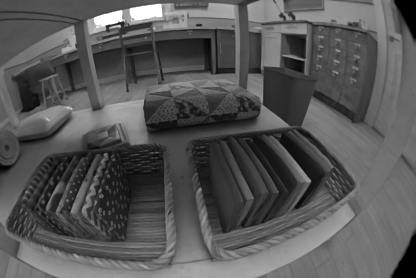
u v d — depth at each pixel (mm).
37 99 2168
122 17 2150
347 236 229
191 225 269
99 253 212
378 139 549
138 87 1952
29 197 189
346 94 835
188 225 270
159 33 1916
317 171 192
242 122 586
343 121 853
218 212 269
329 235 169
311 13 1110
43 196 186
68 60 1931
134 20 2212
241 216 209
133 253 217
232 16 2213
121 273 188
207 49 2566
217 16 2220
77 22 580
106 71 2623
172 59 2635
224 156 272
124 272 190
